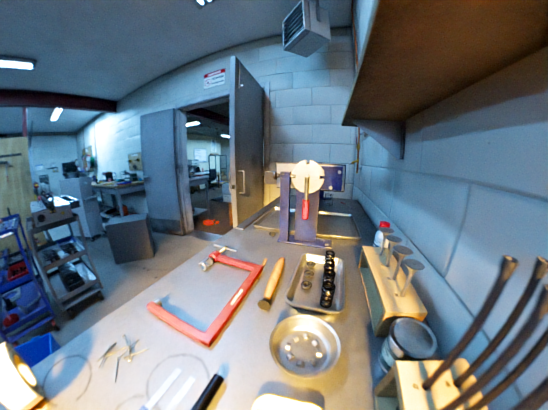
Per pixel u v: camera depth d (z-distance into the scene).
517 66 0.071
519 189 0.104
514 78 0.082
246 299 0.378
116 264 1.658
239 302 0.355
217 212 3.901
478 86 0.153
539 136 0.067
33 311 0.545
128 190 2.409
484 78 0.136
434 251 0.296
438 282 0.261
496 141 0.139
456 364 0.105
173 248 2.198
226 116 4.345
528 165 0.089
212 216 3.614
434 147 0.318
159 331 0.262
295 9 0.989
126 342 0.216
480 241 0.170
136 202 3.082
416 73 0.195
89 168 3.678
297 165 0.593
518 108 0.090
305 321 0.282
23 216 1.344
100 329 0.224
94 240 2.125
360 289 0.392
